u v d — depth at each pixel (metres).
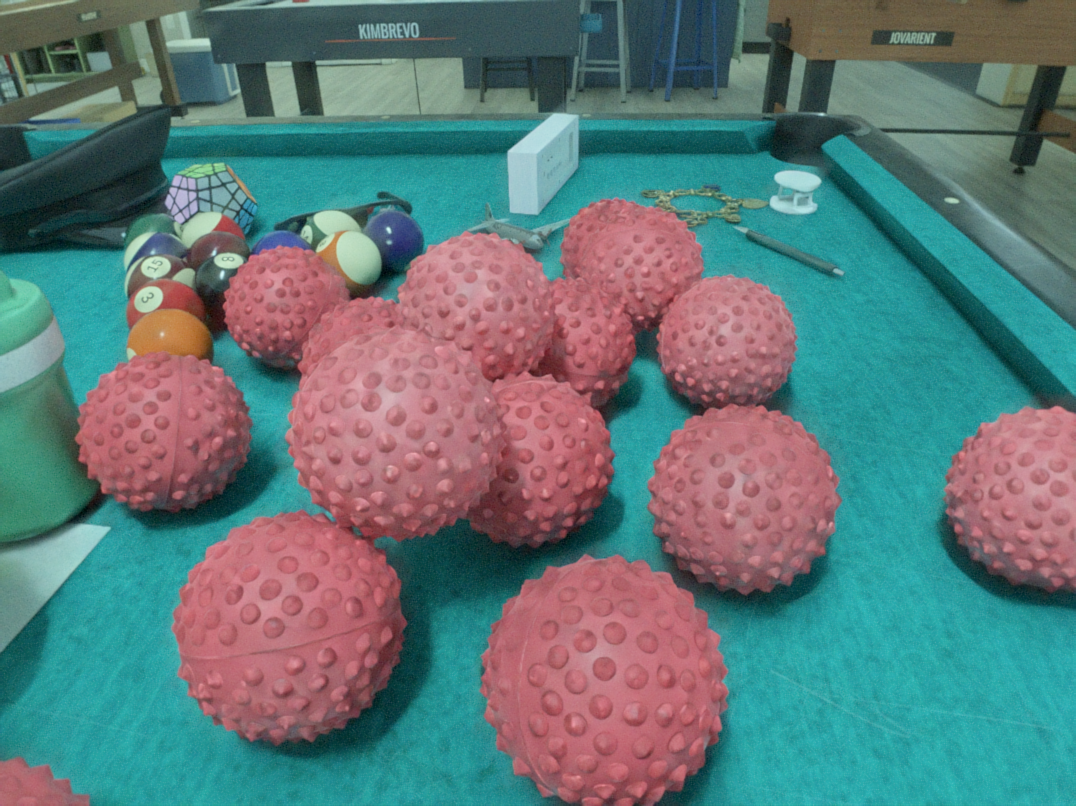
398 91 5.268
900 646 0.316
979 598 0.337
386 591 0.273
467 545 0.374
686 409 0.474
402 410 0.254
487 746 0.281
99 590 0.350
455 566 0.362
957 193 0.718
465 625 0.331
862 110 4.566
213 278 0.549
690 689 0.223
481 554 0.368
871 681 0.301
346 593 0.255
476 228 0.732
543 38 2.620
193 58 4.856
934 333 0.555
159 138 0.746
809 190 0.769
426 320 0.357
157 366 0.362
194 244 0.599
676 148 0.984
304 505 0.401
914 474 0.414
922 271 0.653
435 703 0.297
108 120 3.877
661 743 0.219
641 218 0.473
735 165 0.940
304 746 0.282
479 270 0.353
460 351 0.289
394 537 0.282
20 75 5.012
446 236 0.740
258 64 2.762
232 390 0.388
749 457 0.302
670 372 0.450
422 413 0.257
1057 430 0.306
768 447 0.304
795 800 0.260
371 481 0.256
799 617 0.331
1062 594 0.337
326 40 2.656
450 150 1.002
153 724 0.289
